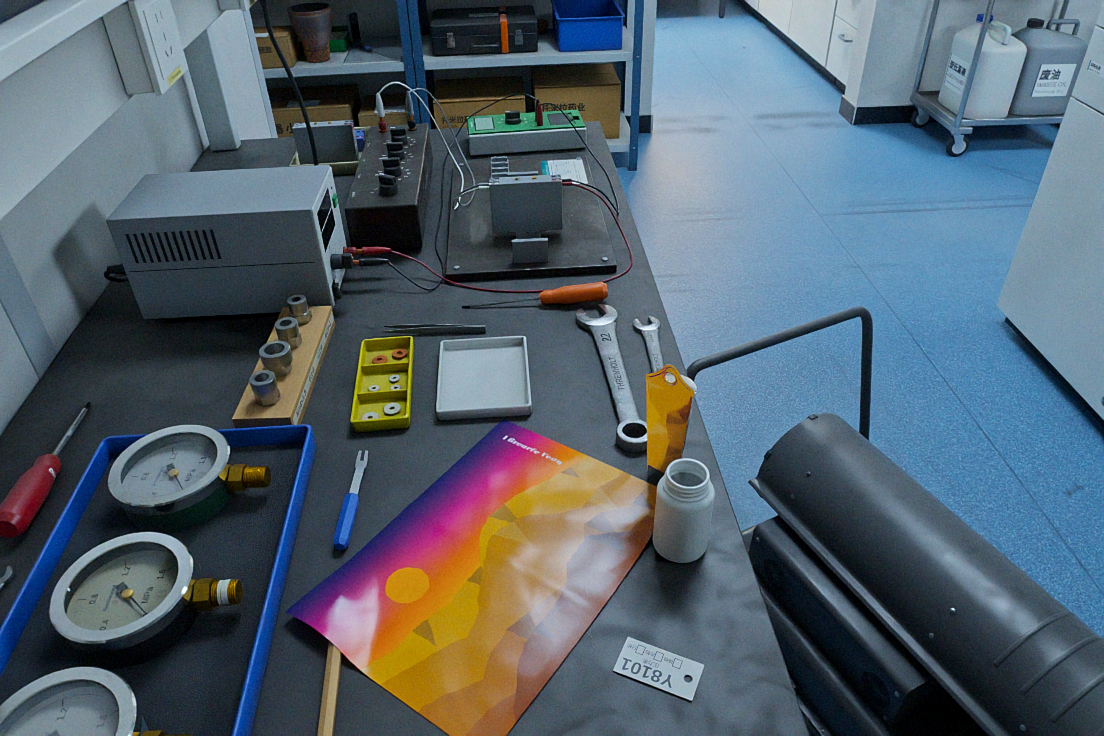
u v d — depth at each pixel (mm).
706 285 2660
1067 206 2068
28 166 584
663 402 699
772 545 1313
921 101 3639
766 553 1332
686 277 2704
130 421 844
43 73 608
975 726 1152
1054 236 2128
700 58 4745
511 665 603
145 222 903
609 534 705
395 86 3571
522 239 1057
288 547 682
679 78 4442
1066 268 2089
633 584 662
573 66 3461
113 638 567
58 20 558
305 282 963
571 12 3373
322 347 924
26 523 704
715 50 4877
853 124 3825
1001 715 1020
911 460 1974
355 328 977
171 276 948
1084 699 957
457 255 1093
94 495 743
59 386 896
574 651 613
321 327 930
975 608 1074
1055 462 1955
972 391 2185
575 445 800
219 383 894
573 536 704
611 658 607
